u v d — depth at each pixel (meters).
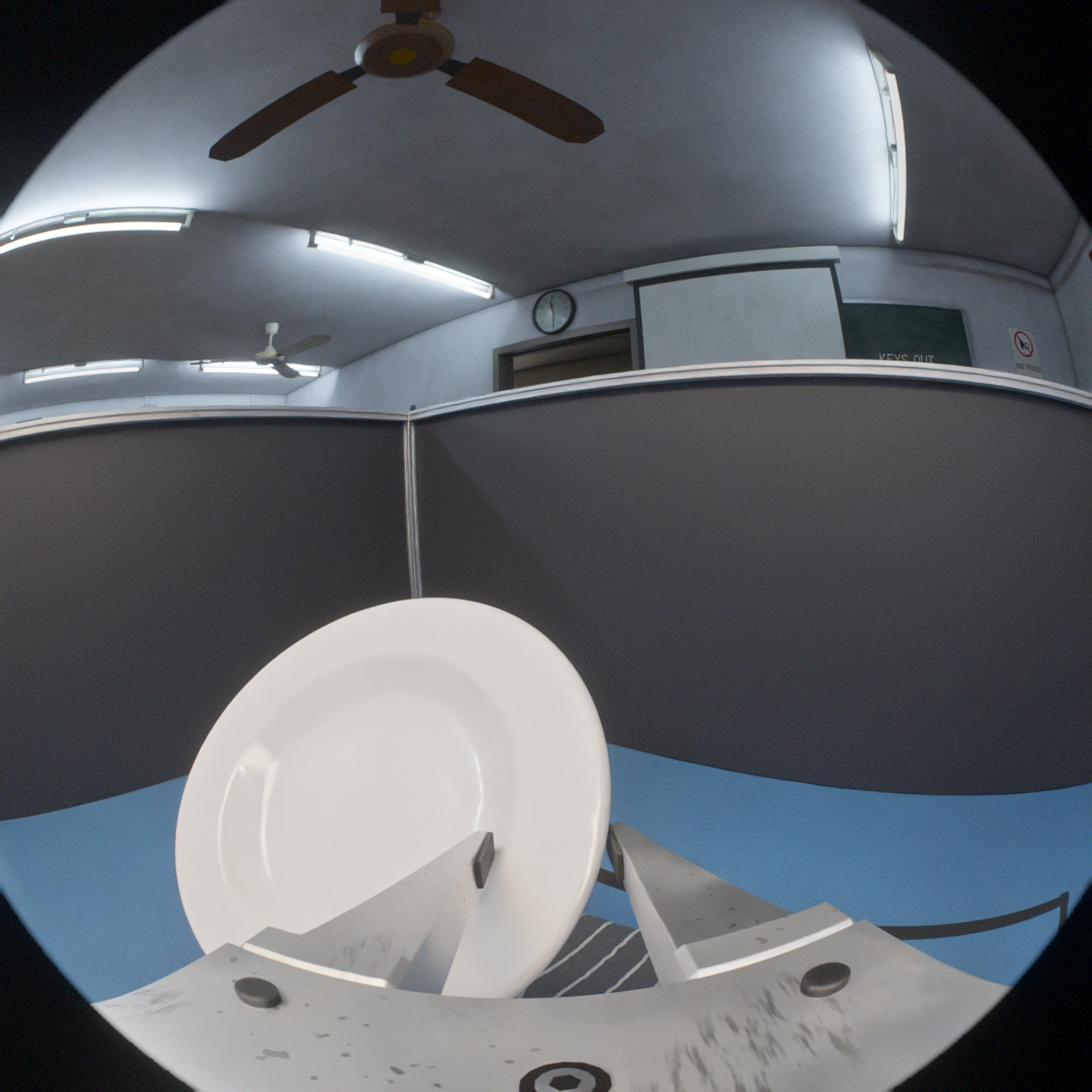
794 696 0.606
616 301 2.423
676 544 0.690
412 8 0.332
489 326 2.966
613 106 0.951
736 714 0.662
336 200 1.381
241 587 0.706
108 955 0.143
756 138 0.994
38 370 1.569
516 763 0.167
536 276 2.451
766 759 0.637
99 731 0.454
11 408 1.803
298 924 0.133
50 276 0.798
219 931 0.113
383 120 0.938
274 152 0.932
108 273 1.145
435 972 0.062
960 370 0.387
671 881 0.086
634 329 2.390
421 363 3.388
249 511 0.711
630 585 0.743
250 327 2.560
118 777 0.469
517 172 1.375
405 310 2.839
